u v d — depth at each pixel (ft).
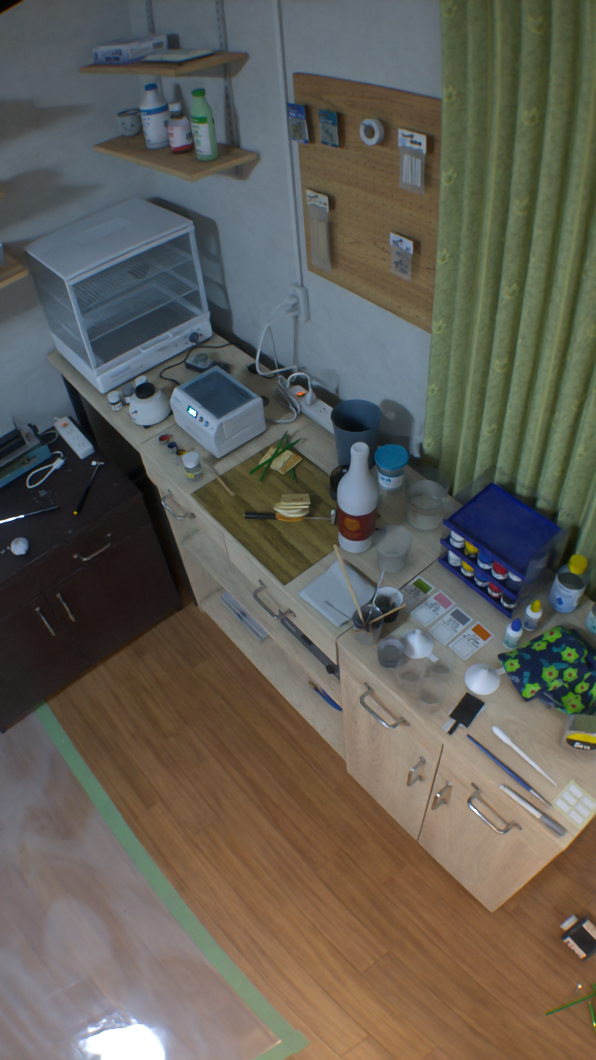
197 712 6.810
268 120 4.526
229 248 6.038
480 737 3.836
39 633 6.200
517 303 3.674
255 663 6.903
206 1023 4.790
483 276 3.649
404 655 4.223
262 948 5.262
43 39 4.447
